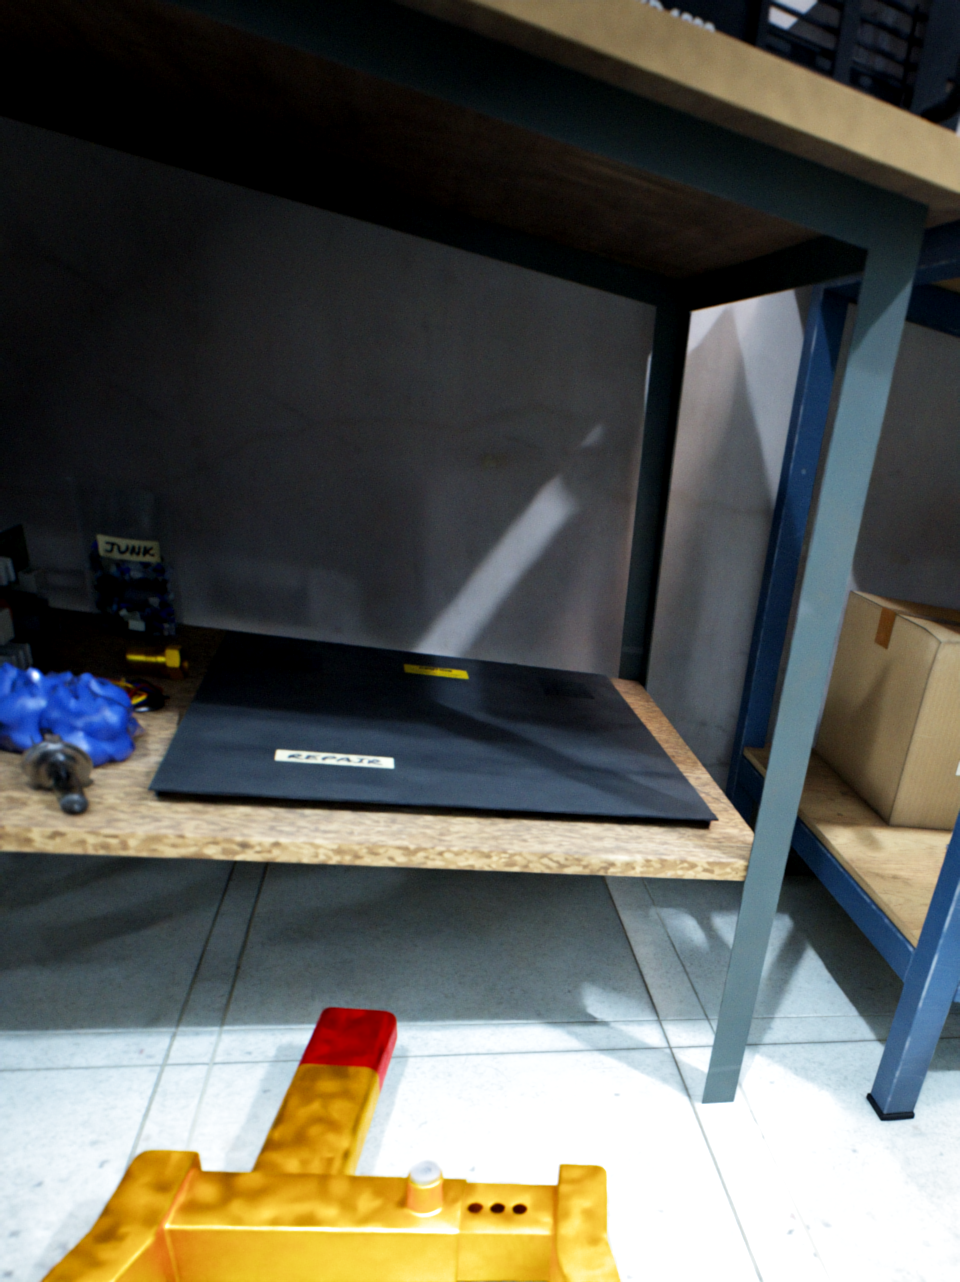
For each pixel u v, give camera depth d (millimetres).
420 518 1183
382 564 1196
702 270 996
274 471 1107
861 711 1305
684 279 1078
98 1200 709
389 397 1104
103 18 610
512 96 502
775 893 848
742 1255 794
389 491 1156
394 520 1174
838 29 544
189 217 967
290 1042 916
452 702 1013
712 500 1286
